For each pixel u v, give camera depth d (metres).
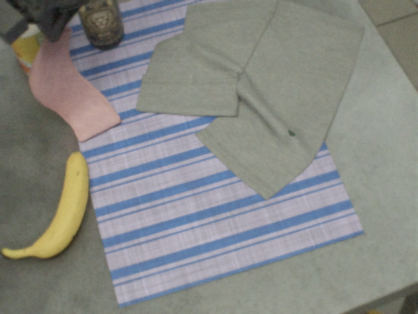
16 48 1.104
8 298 0.979
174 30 1.186
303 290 0.953
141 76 1.145
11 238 1.024
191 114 1.097
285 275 0.965
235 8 1.197
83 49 1.183
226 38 1.155
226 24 1.154
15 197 1.057
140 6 1.219
